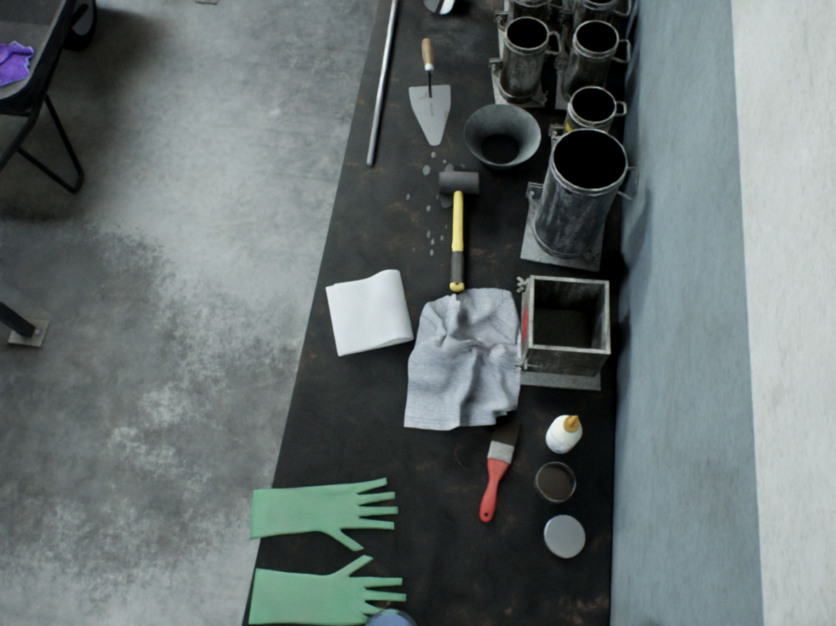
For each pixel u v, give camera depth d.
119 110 2.930
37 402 2.425
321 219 2.706
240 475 2.316
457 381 1.595
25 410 2.414
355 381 1.605
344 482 1.514
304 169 2.799
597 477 1.511
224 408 2.408
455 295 1.661
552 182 1.504
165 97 2.954
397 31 2.028
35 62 2.285
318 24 3.108
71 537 2.244
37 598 2.172
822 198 0.743
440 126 1.887
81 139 2.872
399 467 1.525
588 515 1.480
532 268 1.715
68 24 2.600
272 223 2.701
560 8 1.833
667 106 1.446
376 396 1.590
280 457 1.537
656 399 1.268
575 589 1.422
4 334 2.529
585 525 1.472
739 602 0.825
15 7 2.666
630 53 1.921
